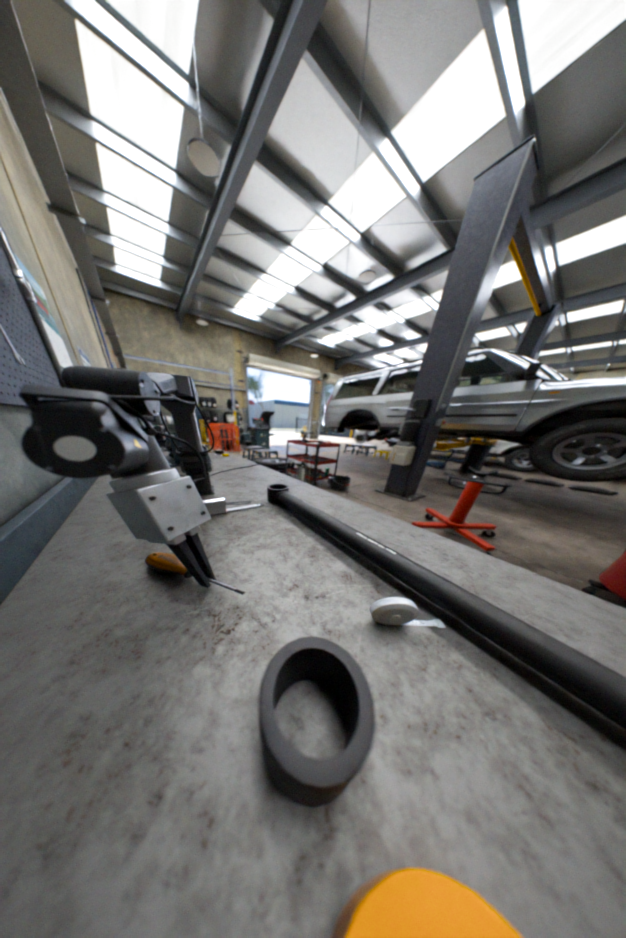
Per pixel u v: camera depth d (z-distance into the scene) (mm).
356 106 2476
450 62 2192
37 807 121
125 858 108
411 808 125
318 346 10790
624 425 1753
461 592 242
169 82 2353
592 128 2608
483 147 2838
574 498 3004
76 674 183
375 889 92
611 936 95
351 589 291
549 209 3315
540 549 1650
